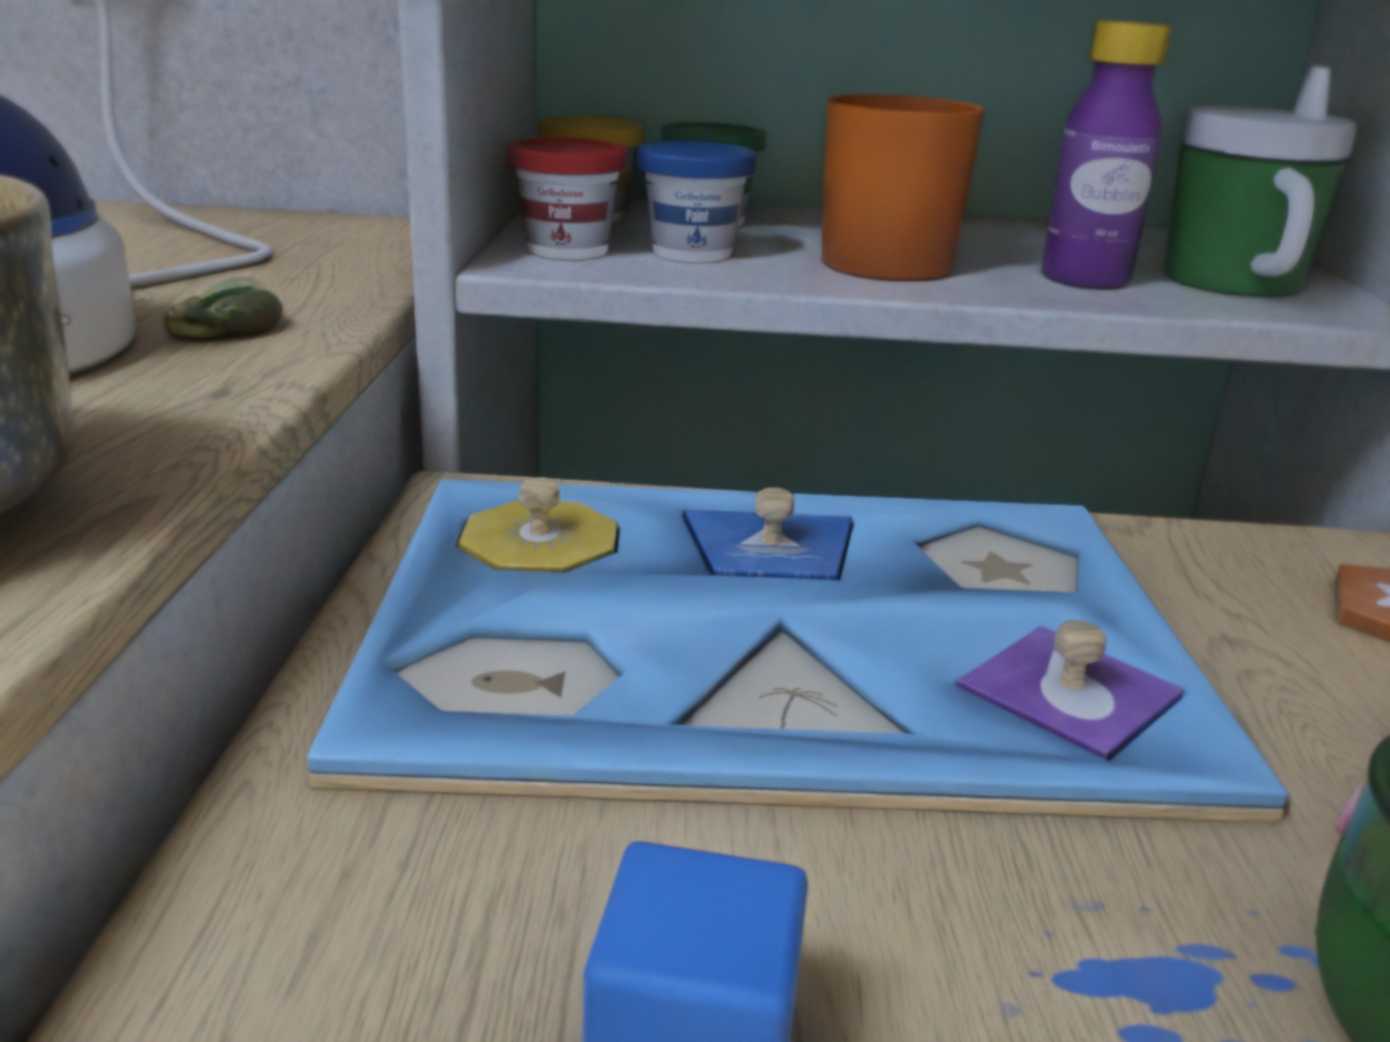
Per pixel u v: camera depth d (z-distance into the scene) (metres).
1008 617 0.409
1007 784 0.326
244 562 0.388
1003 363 0.746
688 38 0.675
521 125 0.658
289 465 0.414
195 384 0.440
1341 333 0.515
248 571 0.391
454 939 0.279
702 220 0.554
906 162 0.526
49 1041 0.249
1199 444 0.762
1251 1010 0.271
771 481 0.787
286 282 0.576
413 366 0.576
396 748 0.327
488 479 0.522
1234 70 0.668
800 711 0.363
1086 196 0.539
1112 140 0.526
